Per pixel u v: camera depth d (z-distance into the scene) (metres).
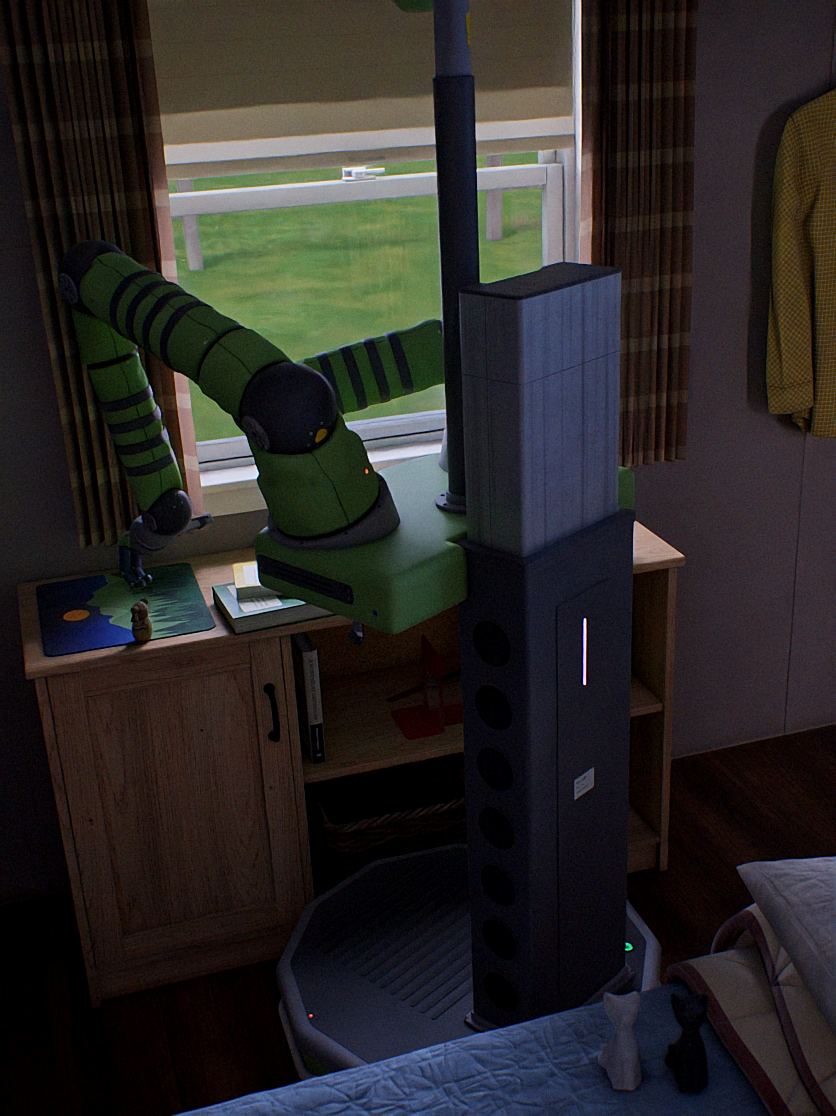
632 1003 1.391
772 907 1.459
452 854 2.423
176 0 2.281
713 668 3.127
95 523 2.447
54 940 2.657
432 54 2.444
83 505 2.435
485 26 2.456
